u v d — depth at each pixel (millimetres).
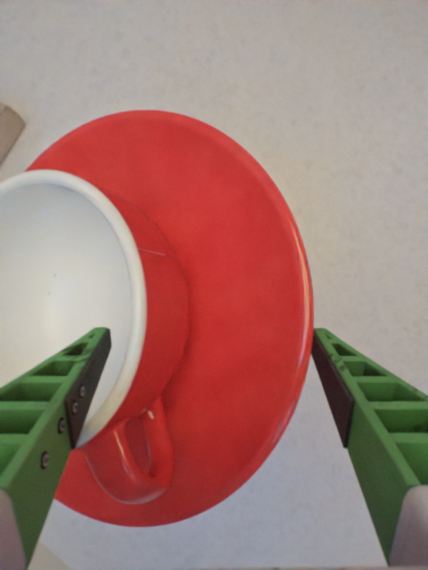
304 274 135
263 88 283
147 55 282
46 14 282
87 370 114
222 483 144
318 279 280
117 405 116
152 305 117
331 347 127
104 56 282
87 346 125
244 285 154
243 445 143
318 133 283
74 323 180
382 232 281
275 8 285
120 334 170
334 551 274
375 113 284
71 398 101
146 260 119
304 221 281
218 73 283
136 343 113
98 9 283
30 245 169
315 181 282
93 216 163
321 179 282
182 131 159
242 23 284
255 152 282
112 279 174
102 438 125
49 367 115
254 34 284
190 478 153
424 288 280
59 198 151
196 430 158
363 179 282
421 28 286
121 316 171
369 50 285
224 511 274
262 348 147
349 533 275
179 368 167
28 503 80
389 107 284
